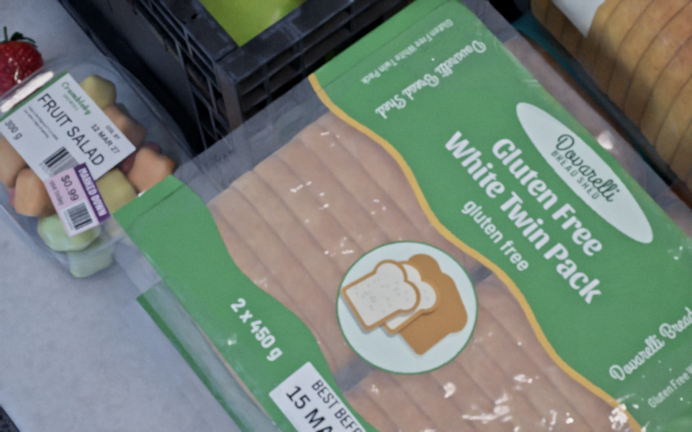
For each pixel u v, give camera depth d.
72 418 0.721
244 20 0.643
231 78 0.563
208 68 0.597
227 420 0.720
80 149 0.699
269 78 0.594
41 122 0.705
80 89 0.713
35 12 0.821
